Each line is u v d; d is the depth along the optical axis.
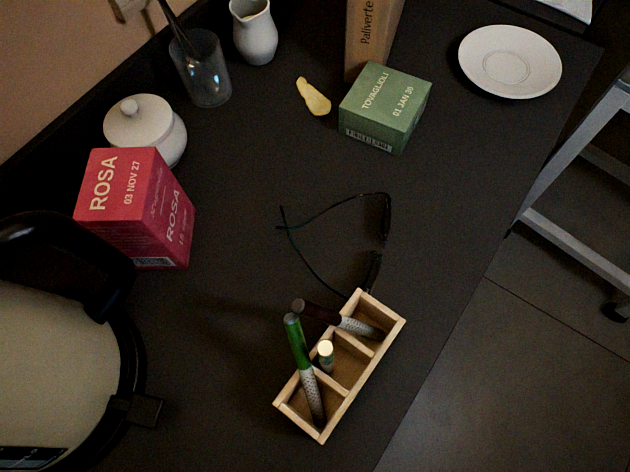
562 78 0.561
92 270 0.453
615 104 0.809
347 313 0.371
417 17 0.617
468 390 1.224
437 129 0.527
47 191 0.498
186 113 0.546
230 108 0.548
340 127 0.514
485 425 1.183
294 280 0.445
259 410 0.390
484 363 1.256
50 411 0.296
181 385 0.401
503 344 1.279
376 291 0.438
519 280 1.366
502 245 1.421
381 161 0.507
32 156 0.456
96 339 0.354
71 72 0.462
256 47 0.541
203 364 0.409
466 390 1.224
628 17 1.899
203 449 0.376
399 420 0.384
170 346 0.417
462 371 1.248
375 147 0.514
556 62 0.549
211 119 0.540
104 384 0.350
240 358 0.411
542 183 1.094
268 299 0.436
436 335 0.417
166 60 0.547
